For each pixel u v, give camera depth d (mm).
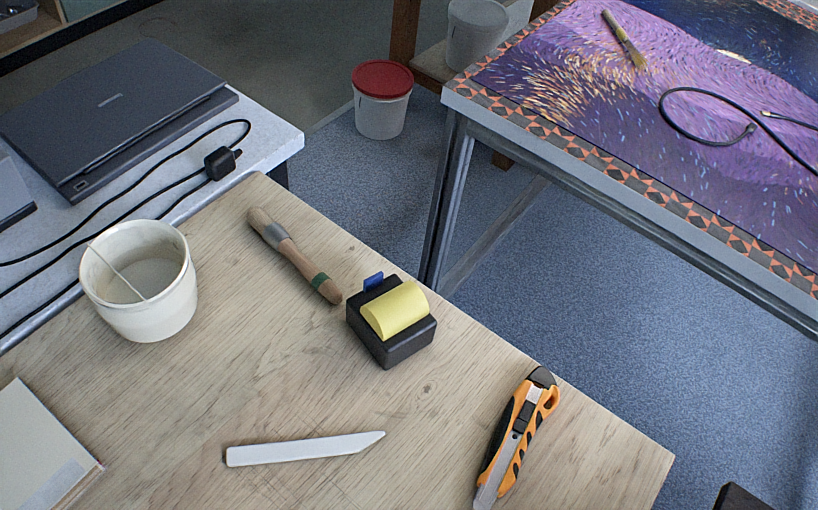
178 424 553
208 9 2446
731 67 989
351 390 601
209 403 572
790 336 1654
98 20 2248
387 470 551
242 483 525
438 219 1063
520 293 1649
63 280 640
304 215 747
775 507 1302
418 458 562
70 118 778
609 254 1784
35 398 528
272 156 819
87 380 568
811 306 665
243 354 612
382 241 1714
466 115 843
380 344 591
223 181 770
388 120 1929
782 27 1147
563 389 629
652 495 559
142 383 575
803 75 1018
